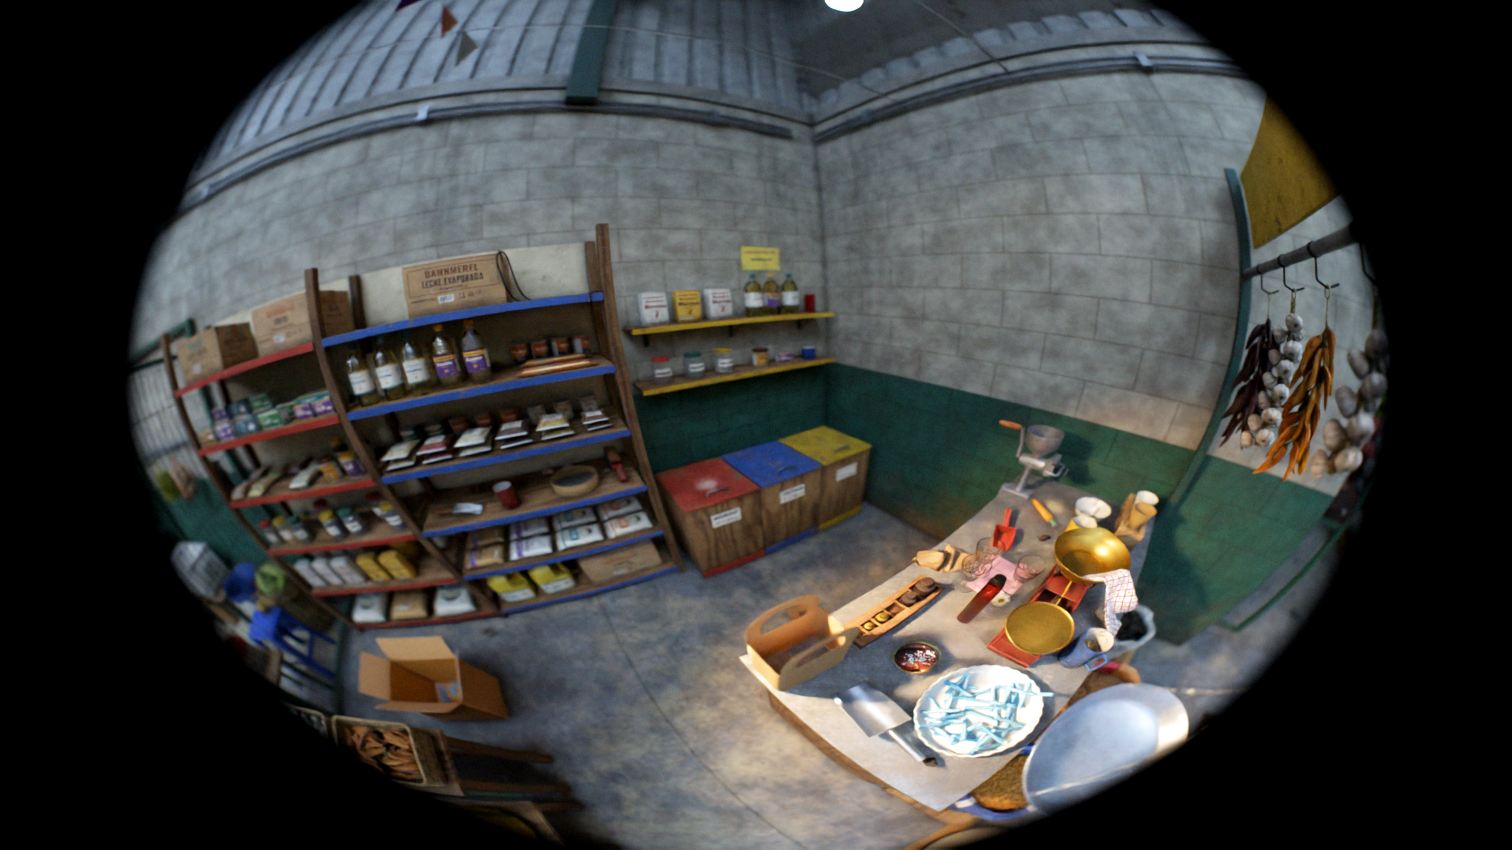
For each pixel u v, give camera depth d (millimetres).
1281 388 201
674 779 356
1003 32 525
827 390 2364
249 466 520
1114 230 743
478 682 591
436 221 946
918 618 624
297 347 524
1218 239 413
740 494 1538
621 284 1485
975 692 346
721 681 929
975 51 660
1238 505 428
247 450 498
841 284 1987
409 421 1093
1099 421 986
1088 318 951
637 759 445
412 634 798
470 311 867
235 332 370
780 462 1830
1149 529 670
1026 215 1005
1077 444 1076
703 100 1287
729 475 1712
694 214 1543
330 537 666
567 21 709
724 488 1589
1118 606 388
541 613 1234
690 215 1535
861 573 1597
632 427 1290
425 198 872
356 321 836
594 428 1252
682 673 967
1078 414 1062
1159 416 769
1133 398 856
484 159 937
